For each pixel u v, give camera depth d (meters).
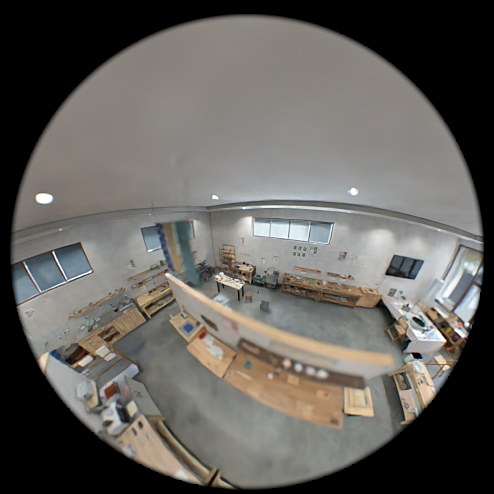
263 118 0.276
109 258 1.971
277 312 3.444
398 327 1.426
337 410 0.550
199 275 5.534
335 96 0.122
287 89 0.144
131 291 2.604
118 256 2.209
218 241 5.974
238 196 2.185
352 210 1.894
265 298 4.154
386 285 2.477
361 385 0.513
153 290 3.270
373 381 0.870
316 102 0.165
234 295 4.355
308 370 0.859
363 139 0.242
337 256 3.296
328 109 0.176
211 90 0.149
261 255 4.914
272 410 0.991
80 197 0.430
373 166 0.395
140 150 0.327
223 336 1.868
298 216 3.573
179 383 1.337
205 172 0.816
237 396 1.260
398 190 0.522
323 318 2.936
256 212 4.311
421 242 1.445
